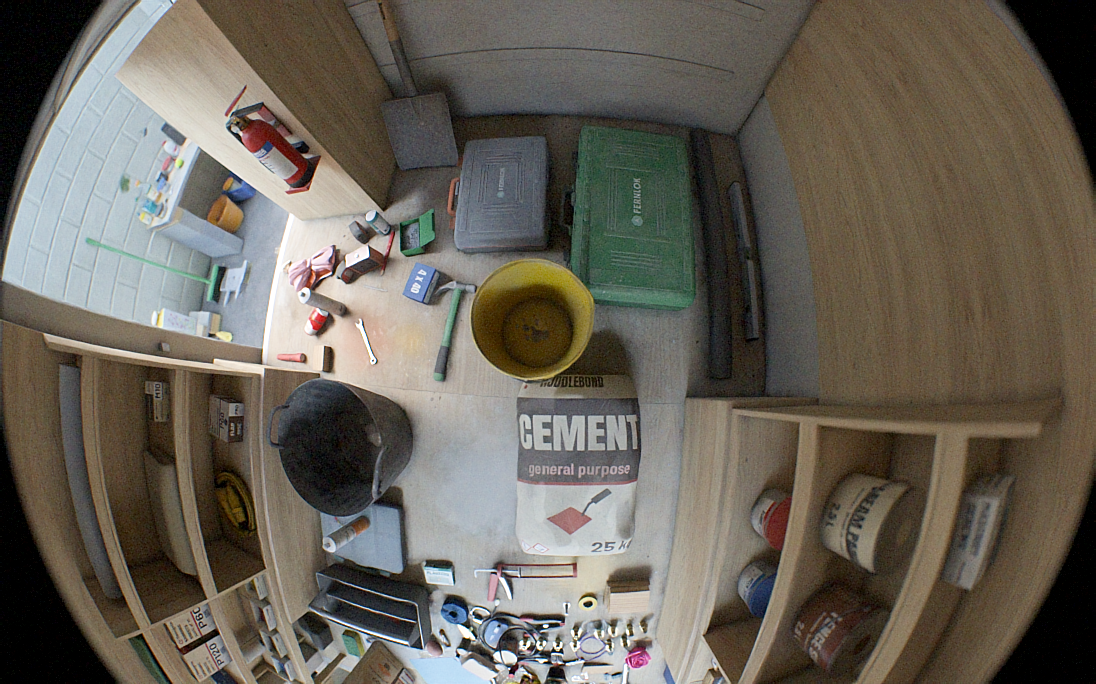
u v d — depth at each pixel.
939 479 0.185
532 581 0.979
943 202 0.324
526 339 1.100
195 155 1.187
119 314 0.960
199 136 0.532
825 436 0.474
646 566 0.980
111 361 0.365
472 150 1.090
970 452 0.185
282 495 0.822
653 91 1.060
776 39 0.680
